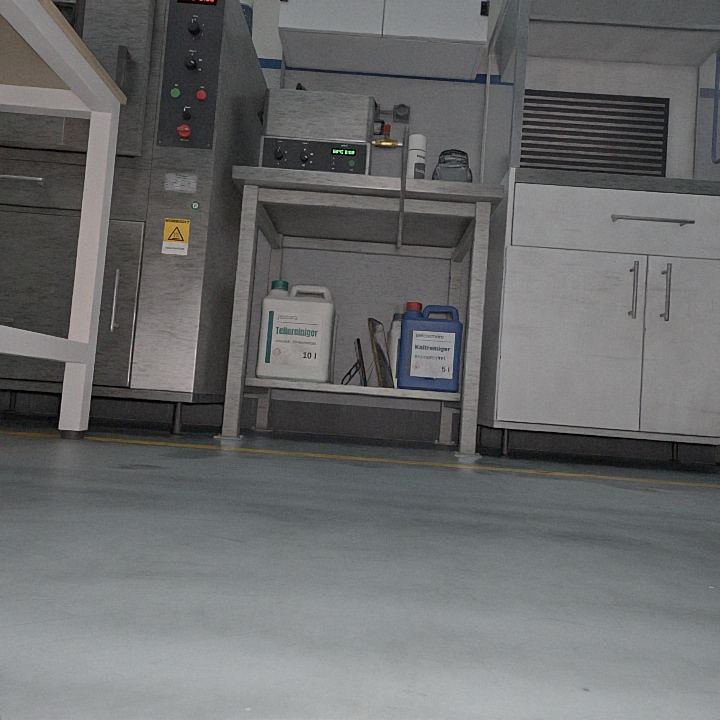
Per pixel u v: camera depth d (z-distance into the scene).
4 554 0.513
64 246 1.820
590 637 0.420
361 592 0.479
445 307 2.108
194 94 1.849
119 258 1.818
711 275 1.974
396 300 2.629
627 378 1.954
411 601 0.466
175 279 1.817
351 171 2.022
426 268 2.638
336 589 0.481
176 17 1.865
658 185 2.013
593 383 1.953
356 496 0.956
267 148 2.028
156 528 0.643
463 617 0.440
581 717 0.308
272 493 0.925
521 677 0.348
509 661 0.369
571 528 0.824
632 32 2.458
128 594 0.436
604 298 1.970
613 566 0.629
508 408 1.949
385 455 1.747
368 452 1.806
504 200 2.066
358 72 2.693
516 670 0.357
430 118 2.679
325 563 0.555
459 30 2.410
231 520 0.710
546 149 2.622
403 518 0.802
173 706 0.288
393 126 2.678
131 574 0.482
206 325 1.887
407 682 0.331
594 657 0.386
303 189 2.002
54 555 0.520
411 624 0.418
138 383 1.798
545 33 2.501
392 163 2.667
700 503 1.205
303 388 2.005
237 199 2.167
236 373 1.957
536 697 0.325
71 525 0.630
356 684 0.324
